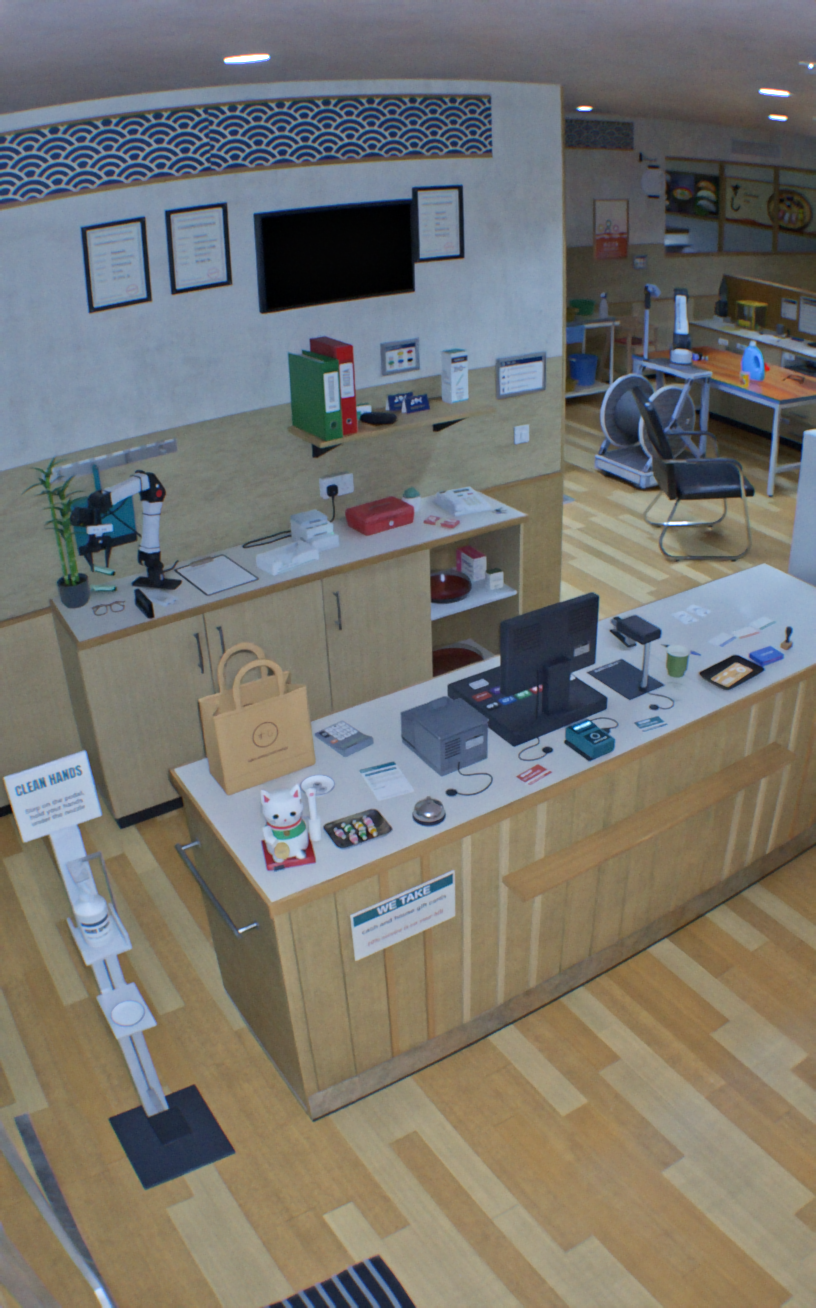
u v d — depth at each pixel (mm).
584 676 3115
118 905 3638
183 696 3876
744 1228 2382
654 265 9562
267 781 2689
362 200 3833
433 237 4074
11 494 3587
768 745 3154
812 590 3605
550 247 4411
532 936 2884
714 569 6034
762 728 3121
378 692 4398
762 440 8335
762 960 3291
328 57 2514
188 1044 3063
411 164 3868
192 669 3849
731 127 9304
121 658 3661
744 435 8451
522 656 2737
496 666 3183
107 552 3557
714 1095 2812
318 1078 2643
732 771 3043
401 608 4276
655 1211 2470
